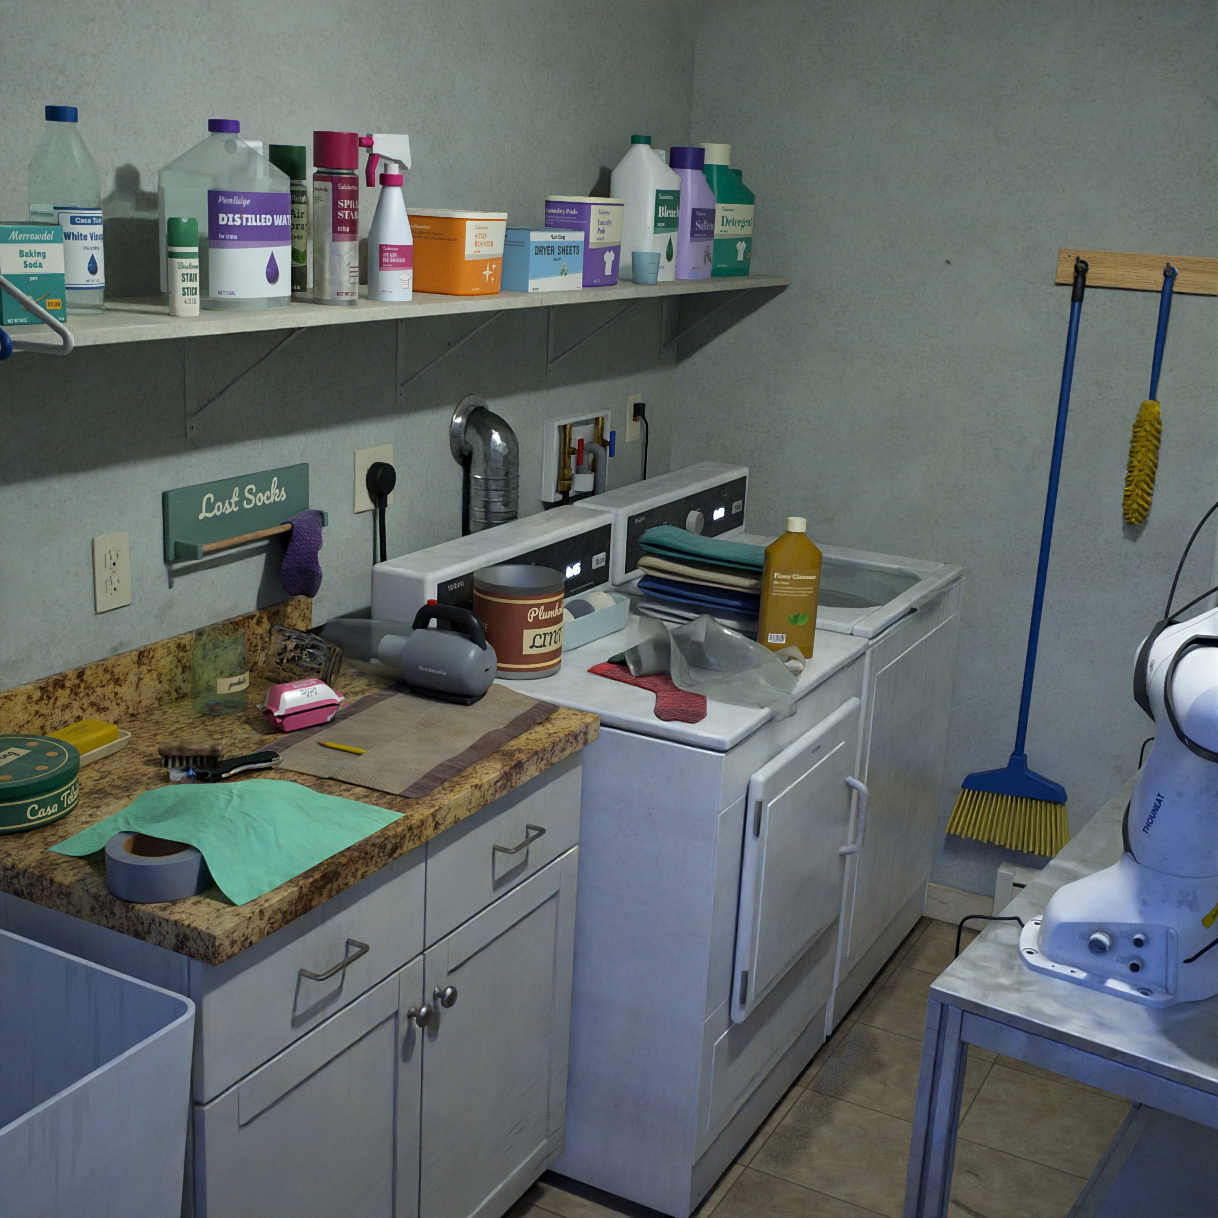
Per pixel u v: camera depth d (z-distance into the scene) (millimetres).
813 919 2872
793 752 2628
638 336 3703
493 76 2975
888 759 3268
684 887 2505
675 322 3870
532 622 2609
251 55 2382
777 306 3754
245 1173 1893
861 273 3639
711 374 3874
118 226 2203
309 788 2119
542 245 2746
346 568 2822
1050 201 3404
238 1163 1865
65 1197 1544
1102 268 3367
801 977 2976
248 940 1768
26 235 1788
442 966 2222
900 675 3241
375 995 2076
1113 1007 1671
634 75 3469
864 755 3114
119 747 2217
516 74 3045
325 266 2255
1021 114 3394
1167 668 1645
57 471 2180
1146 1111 2839
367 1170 2146
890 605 3210
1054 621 3598
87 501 2239
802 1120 3017
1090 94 3319
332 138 2207
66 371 2164
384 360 2818
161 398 2336
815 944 3022
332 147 2210
